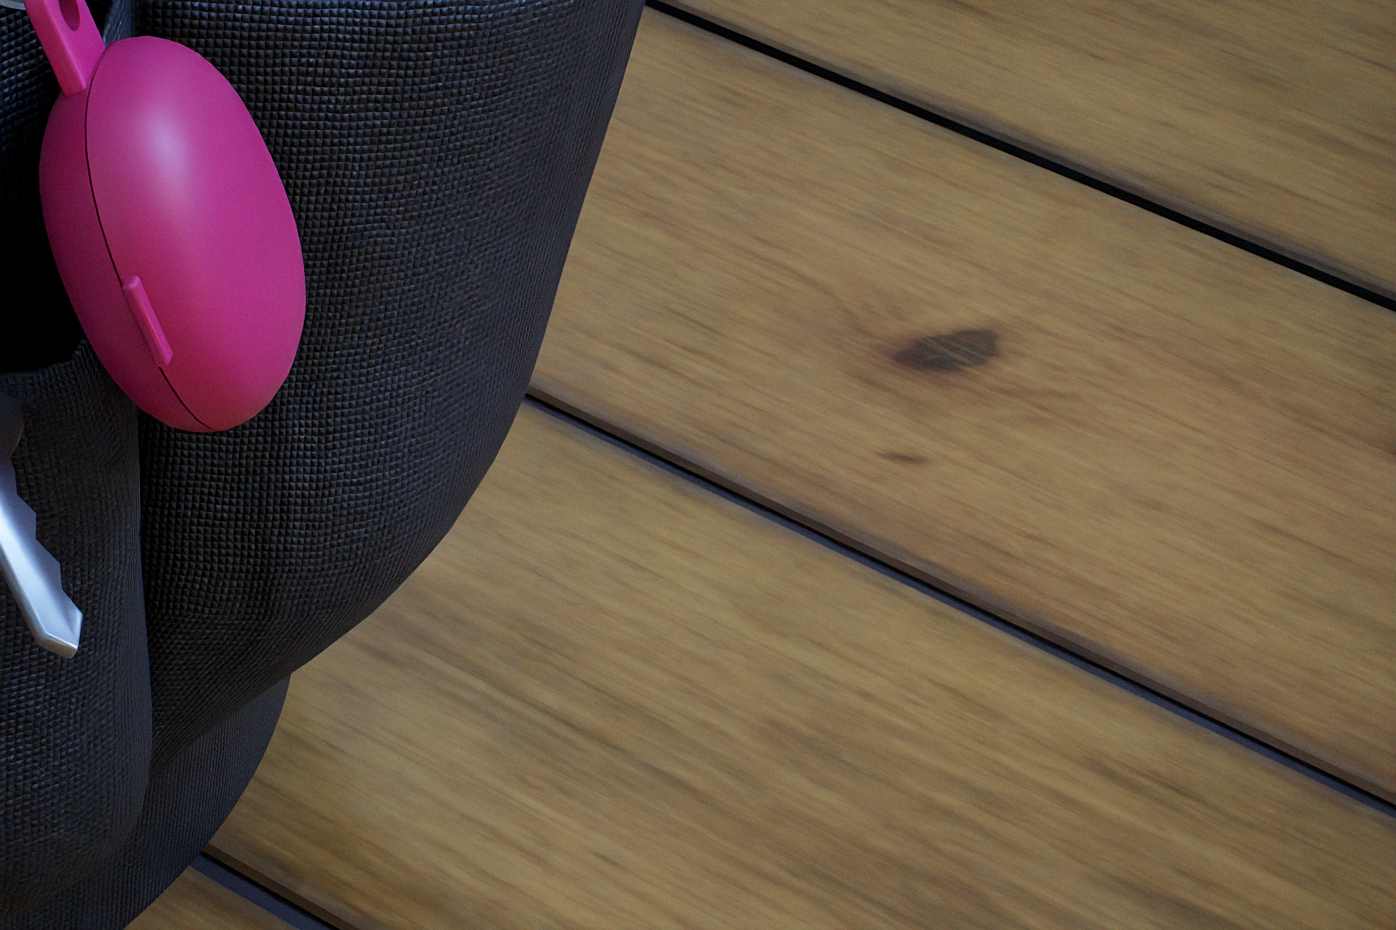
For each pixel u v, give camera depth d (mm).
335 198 569
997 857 674
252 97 556
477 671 708
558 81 584
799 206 847
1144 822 684
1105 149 875
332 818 673
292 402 586
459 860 666
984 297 821
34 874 557
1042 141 876
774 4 922
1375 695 717
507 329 613
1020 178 862
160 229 496
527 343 624
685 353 798
